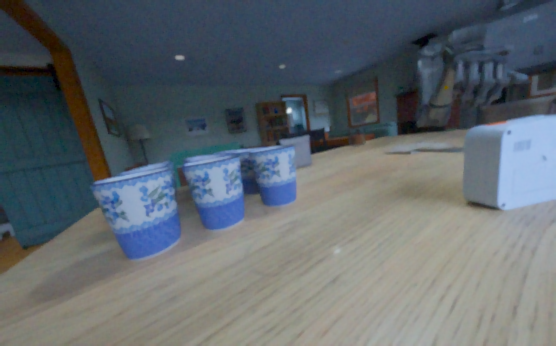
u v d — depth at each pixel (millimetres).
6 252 2252
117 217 182
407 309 103
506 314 92
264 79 4543
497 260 125
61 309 147
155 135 3826
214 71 3578
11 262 1945
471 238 149
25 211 2248
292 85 5472
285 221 235
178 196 477
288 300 121
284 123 5094
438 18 2988
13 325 139
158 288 152
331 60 4032
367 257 148
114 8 1760
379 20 2752
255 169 282
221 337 105
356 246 163
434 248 145
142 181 185
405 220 191
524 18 738
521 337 83
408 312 101
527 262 119
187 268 172
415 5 2527
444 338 87
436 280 117
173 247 216
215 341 103
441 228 168
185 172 224
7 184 2161
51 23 1669
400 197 248
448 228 167
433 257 136
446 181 277
